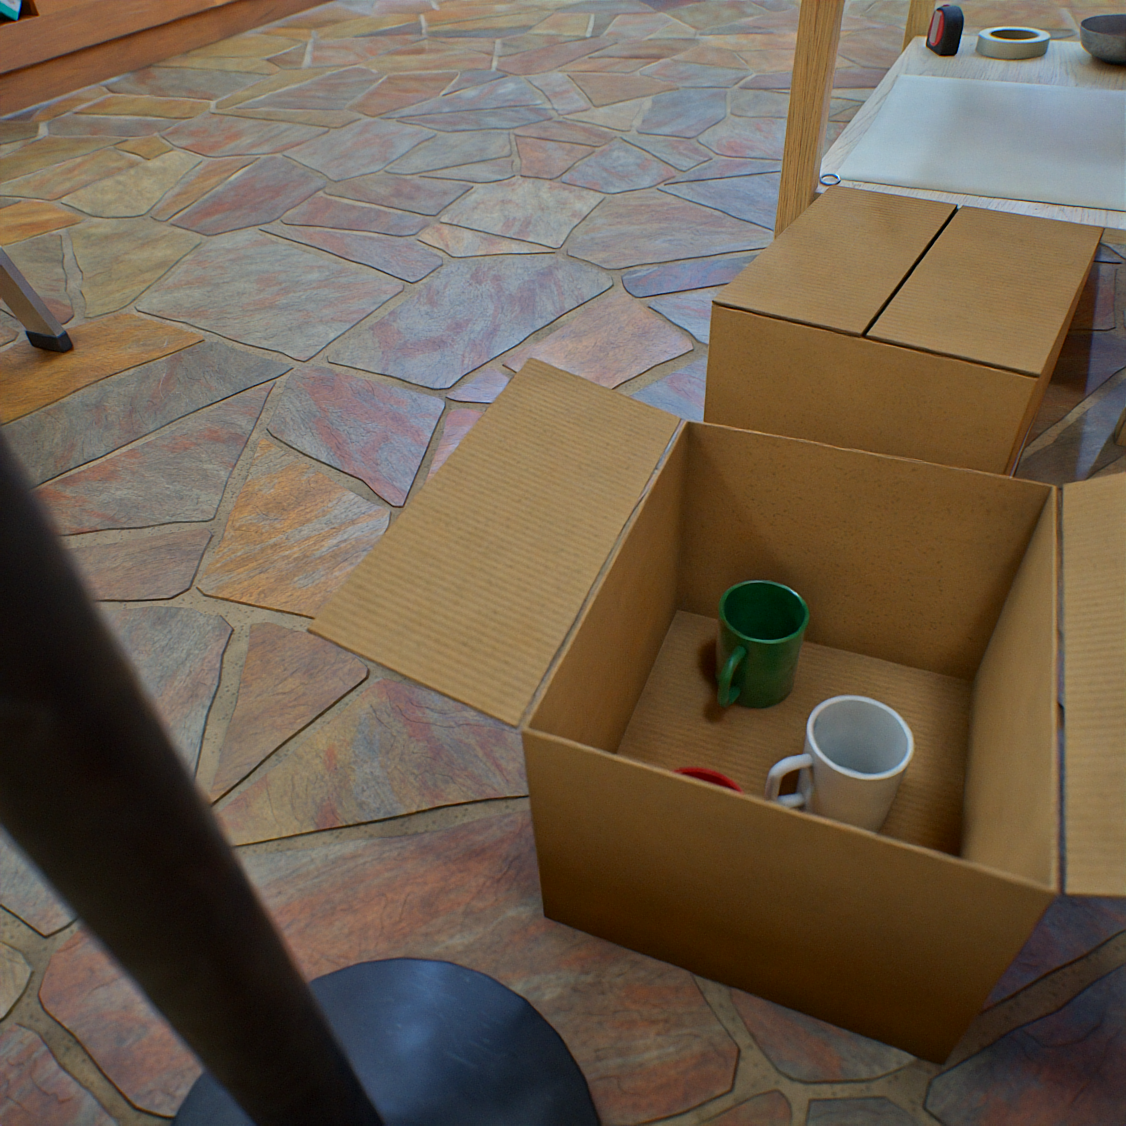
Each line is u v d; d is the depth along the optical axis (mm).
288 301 1539
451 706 868
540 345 1386
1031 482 702
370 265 1633
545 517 673
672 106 2263
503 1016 636
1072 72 1444
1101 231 885
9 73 2457
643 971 673
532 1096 594
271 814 788
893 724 717
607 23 2968
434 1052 610
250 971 325
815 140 1062
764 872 544
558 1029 645
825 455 756
